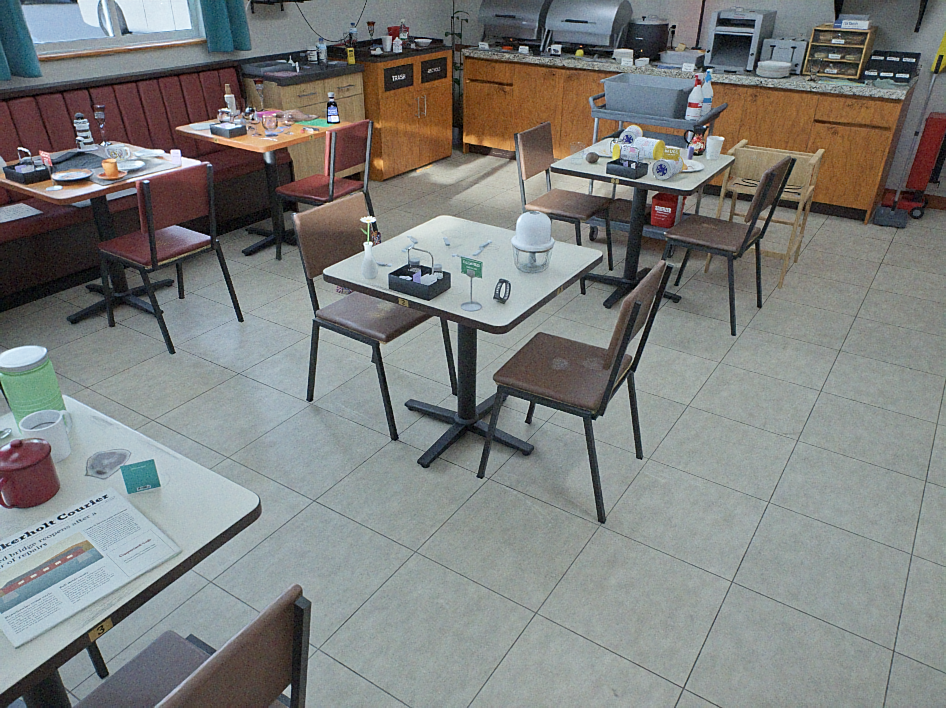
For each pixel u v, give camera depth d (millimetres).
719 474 2828
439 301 2393
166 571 1369
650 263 4661
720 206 4378
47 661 1204
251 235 5000
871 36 5224
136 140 4647
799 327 3912
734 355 3640
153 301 3477
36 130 4160
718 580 2361
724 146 5649
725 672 2068
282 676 1301
